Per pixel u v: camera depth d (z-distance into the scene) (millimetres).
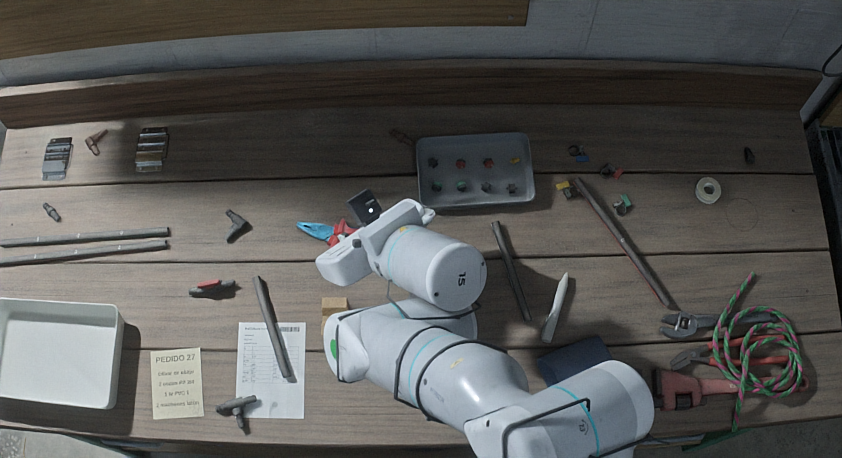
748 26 1384
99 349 1401
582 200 1515
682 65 1470
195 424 1354
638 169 1540
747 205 1512
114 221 1502
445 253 1082
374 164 1544
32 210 1512
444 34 1433
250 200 1517
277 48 1457
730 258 1470
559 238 1486
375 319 1059
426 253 1102
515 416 763
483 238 1487
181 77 1462
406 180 1531
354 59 1504
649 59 1507
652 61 1513
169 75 1465
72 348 1400
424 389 906
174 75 1464
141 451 2158
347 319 1075
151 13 1293
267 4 1296
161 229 1479
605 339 1413
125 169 1545
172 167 1545
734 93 1537
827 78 1540
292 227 1496
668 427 1350
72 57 1429
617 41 1450
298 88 1516
